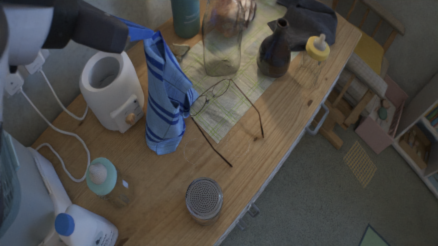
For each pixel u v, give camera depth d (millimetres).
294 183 1378
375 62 1116
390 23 1143
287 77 628
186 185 507
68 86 584
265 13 736
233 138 553
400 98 1444
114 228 442
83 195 490
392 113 1487
